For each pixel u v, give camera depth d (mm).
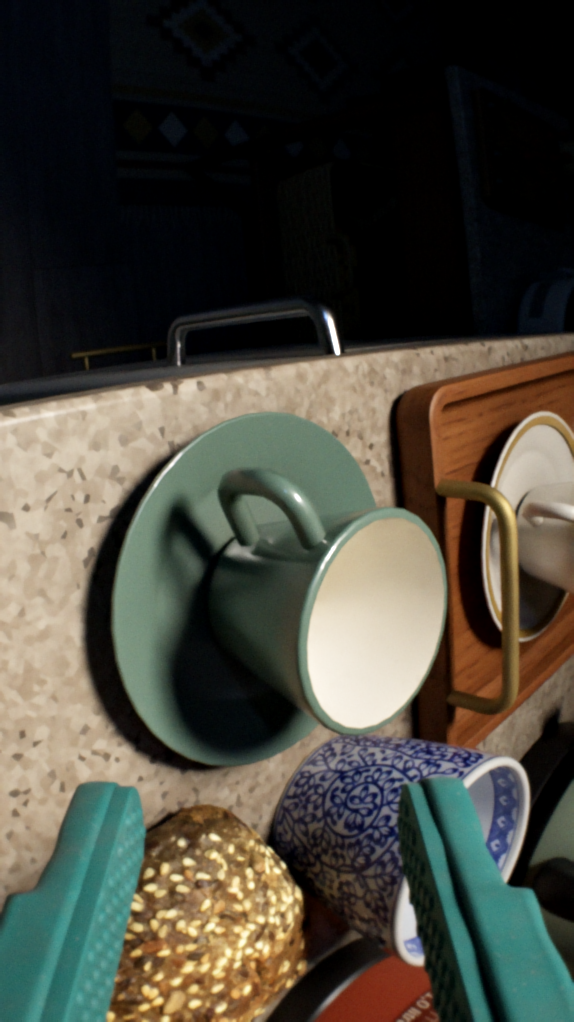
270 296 1177
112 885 100
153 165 1169
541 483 357
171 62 1155
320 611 240
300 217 1126
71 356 887
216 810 223
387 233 1284
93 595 201
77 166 1073
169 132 1180
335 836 234
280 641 183
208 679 225
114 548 204
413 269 959
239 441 218
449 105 844
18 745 187
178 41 1156
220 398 225
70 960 80
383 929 213
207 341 1307
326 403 258
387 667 221
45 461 186
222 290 1317
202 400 220
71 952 82
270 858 228
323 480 247
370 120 932
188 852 206
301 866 246
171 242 1225
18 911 88
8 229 1011
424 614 222
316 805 247
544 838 370
